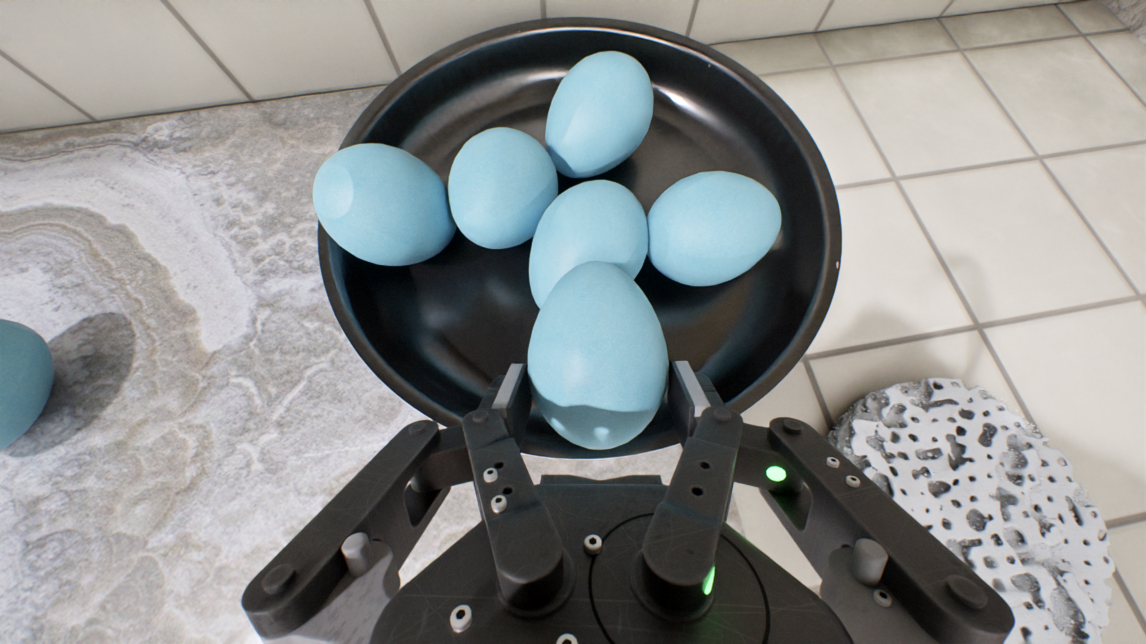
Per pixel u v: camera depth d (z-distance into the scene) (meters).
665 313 0.220
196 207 0.245
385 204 0.167
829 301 0.183
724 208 0.173
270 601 0.068
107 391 0.205
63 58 0.232
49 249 0.234
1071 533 0.177
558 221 0.177
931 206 0.250
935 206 0.250
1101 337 0.221
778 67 0.292
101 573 0.177
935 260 0.237
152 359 0.211
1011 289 0.230
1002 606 0.062
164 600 0.174
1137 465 0.197
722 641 0.060
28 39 0.220
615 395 0.132
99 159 0.257
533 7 0.252
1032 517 0.173
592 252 0.173
